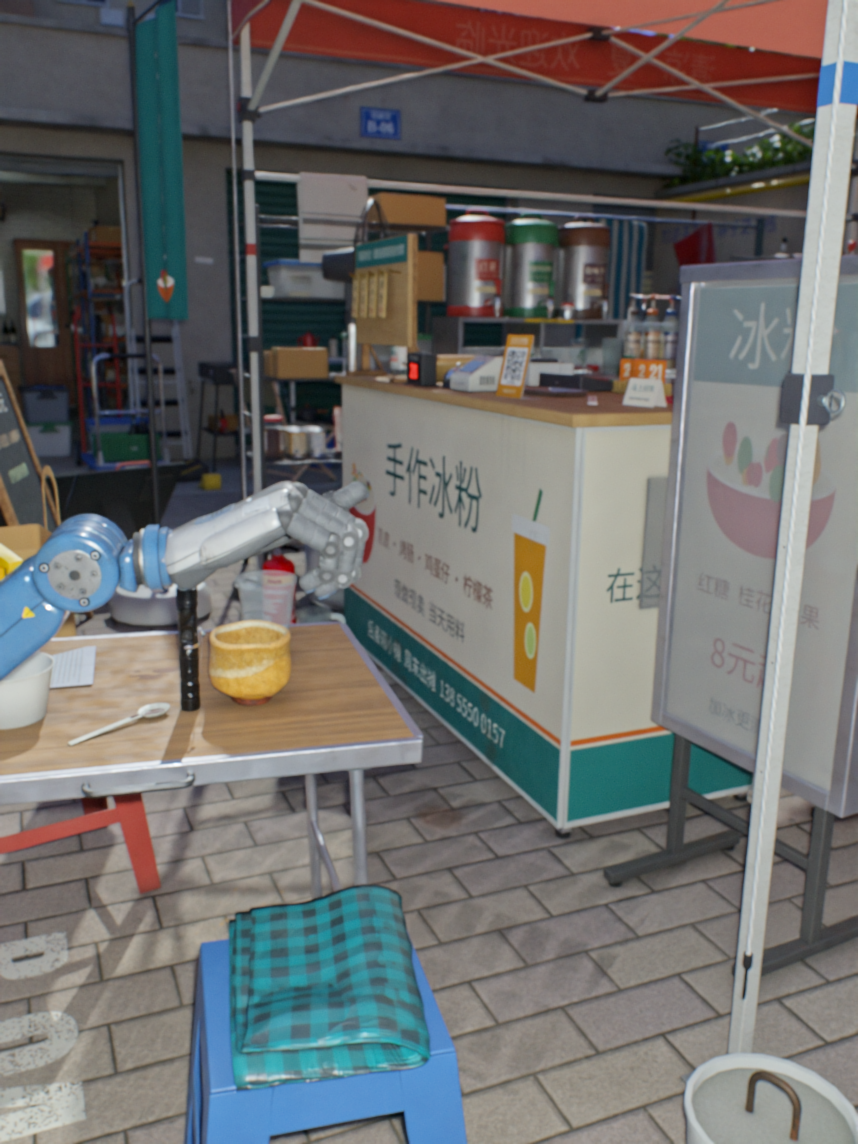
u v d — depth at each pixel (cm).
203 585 371.7
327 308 826.7
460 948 174.5
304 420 786.3
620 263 722.9
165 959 170.4
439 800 228.7
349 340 350.5
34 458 347.7
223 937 176.7
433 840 211.0
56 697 138.2
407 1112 103.1
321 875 197.0
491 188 852.0
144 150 321.9
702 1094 119.7
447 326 390.0
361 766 126.5
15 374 1156.3
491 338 889.7
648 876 198.2
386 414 285.2
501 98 825.4
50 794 115.9
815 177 112.7
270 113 758.4
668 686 193.9
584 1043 151.8
